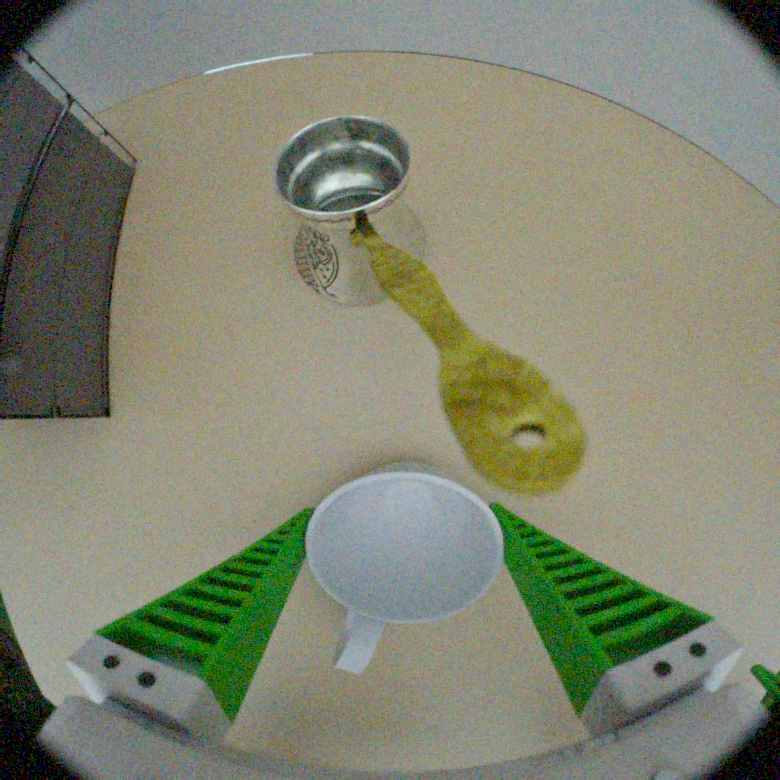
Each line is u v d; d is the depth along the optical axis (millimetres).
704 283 191
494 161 198
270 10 149
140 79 190
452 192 196
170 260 196
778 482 178
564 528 182
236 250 195
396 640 179
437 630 179
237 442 188
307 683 176
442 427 187
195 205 198
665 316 190
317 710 174
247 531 184
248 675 59
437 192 196
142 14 109
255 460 187
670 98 163
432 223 194
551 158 198
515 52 185
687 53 105
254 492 186
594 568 81
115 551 183
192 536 184
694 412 185
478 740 169
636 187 197
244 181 199
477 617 179
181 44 163
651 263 192
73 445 188
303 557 124
